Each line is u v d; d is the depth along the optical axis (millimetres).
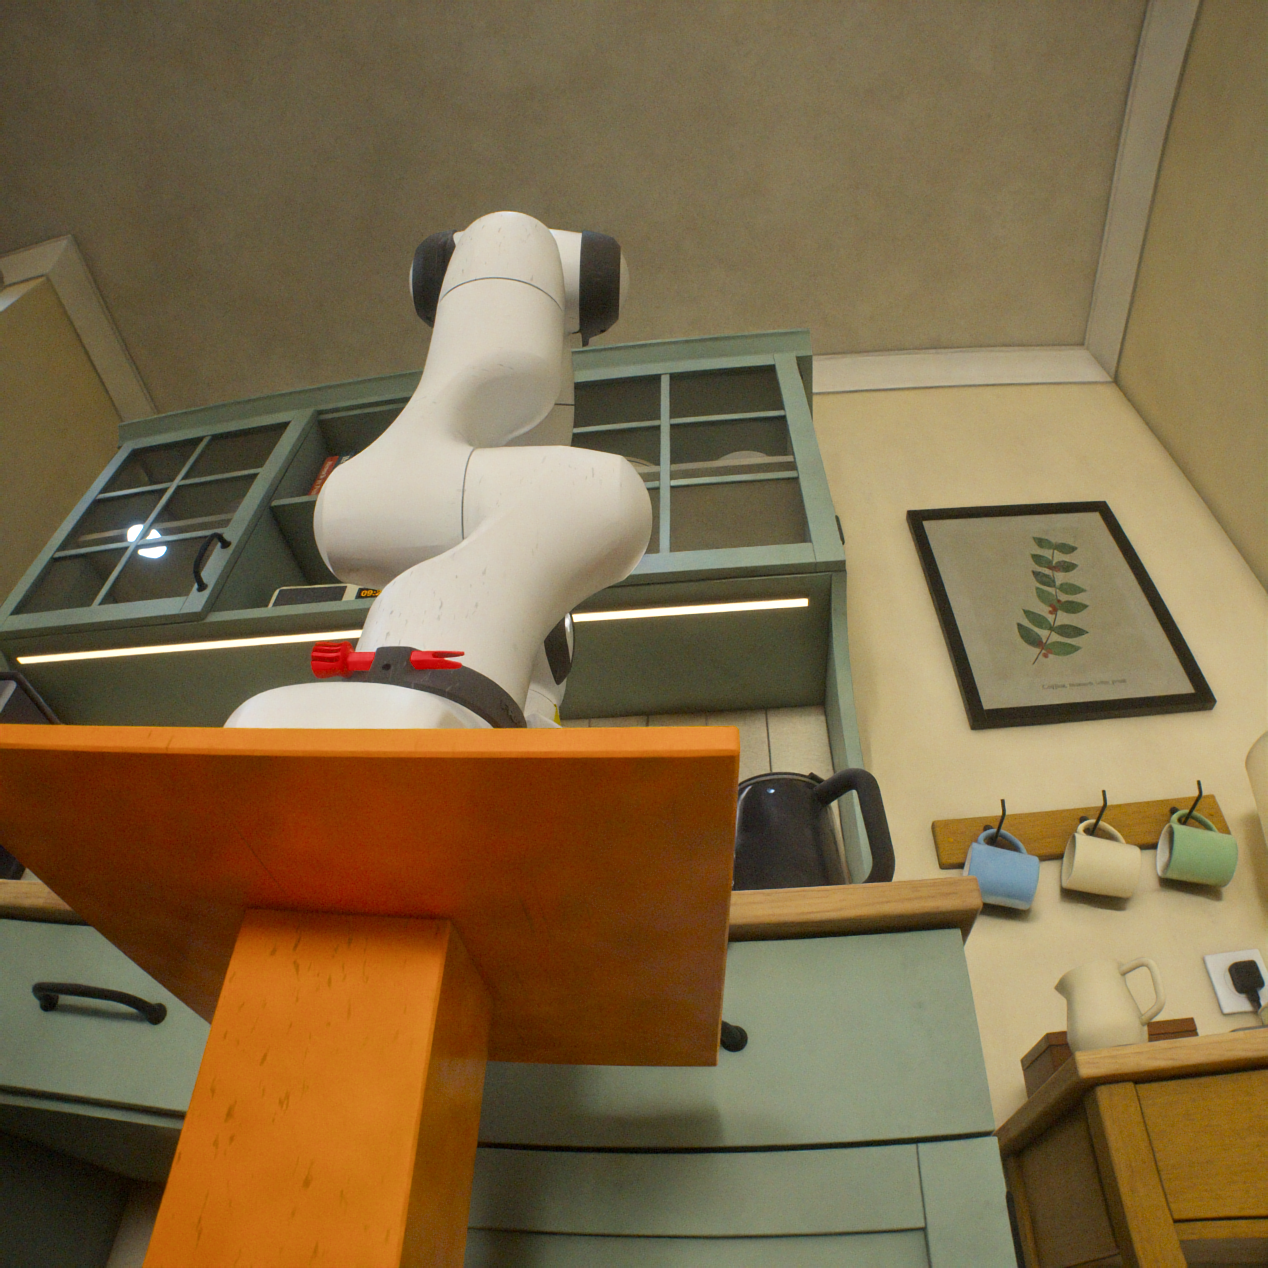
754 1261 497
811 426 1397
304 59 1603
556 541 562
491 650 490
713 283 1990
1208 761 1215
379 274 1989
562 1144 563
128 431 1784
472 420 639
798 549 1182
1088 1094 637
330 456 1773
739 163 1770
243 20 1537
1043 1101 695
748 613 1233
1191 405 1648
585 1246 517
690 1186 531
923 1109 544
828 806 905
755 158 1760
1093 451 1814
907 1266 480
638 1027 453
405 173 1802
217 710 1453
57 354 1928
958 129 1671
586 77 1642
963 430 1925
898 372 2092
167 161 1756
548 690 998
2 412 1746
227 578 1361
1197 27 1399
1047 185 1740
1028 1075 850
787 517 1491
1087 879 1057
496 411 650
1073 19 1478
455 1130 342
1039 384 2037
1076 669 1372
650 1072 594
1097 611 1457
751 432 1707
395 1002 332
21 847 346
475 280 652
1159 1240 538
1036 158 1698
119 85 1622
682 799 284
